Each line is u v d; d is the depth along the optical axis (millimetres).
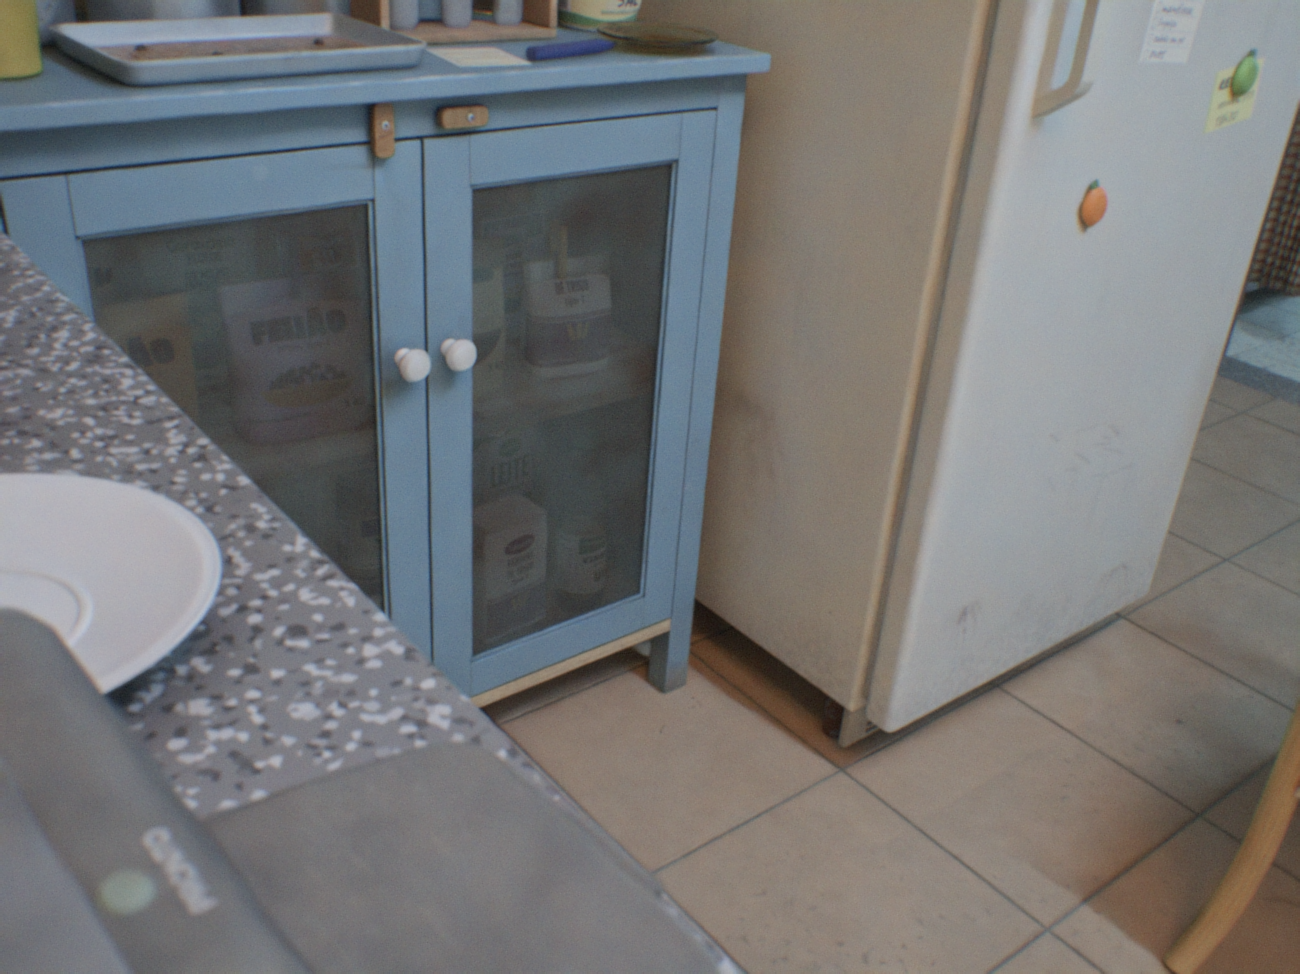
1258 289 3649
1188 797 1662
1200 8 1335
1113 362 1538
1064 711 1808
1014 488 1513
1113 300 1476
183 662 389
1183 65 1361
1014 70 1199
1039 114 1222
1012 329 1365
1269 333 3317
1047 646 1760
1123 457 1664
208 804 336
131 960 173
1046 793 1650
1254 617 2068
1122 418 1615
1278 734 1796
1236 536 2311
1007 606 1631
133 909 181
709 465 1725
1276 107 1530
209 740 358
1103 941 1433
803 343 1519
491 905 208
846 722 1648
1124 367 1562
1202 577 2171
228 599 421
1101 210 1350
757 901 1451
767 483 1637
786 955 1384
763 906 1445
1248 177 1560
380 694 382
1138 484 1727
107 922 178
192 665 388
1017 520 1552
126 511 434
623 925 206
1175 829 1606
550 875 215
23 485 440
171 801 206
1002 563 1574
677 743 1687
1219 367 3069
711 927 1412
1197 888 1517
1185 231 1516
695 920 1421
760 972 1362
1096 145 1319
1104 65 1269
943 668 1591
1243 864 1324
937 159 1294
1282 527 2356
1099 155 1331
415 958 197
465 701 382
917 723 1762
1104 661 1927
